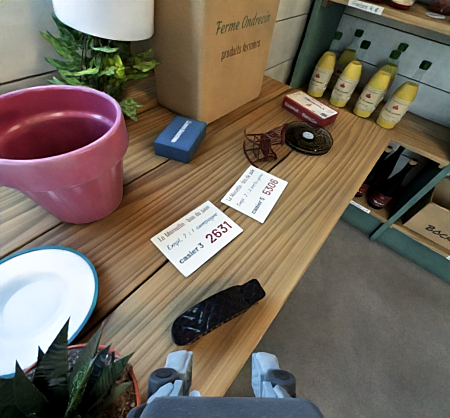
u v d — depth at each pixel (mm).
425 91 1189
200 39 365
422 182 1202
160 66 453
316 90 1212
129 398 150
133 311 257
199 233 325
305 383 984
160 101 509
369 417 939
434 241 1275
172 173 393
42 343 219
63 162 215
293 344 1069
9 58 406
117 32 323
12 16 381
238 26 404
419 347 1123
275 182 404
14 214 313
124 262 290
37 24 409
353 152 490
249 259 312
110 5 301
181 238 317
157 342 242
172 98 483
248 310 272
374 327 1156
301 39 1155
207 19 347
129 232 316
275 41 993
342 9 1185
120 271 283
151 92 545
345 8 1203
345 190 416
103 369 148
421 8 959
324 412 932
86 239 303
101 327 140
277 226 350
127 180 372
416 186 1256
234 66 454
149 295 270
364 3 905
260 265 308
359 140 521
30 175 212
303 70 1230
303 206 381
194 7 343
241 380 965
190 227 329
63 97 295
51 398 124
